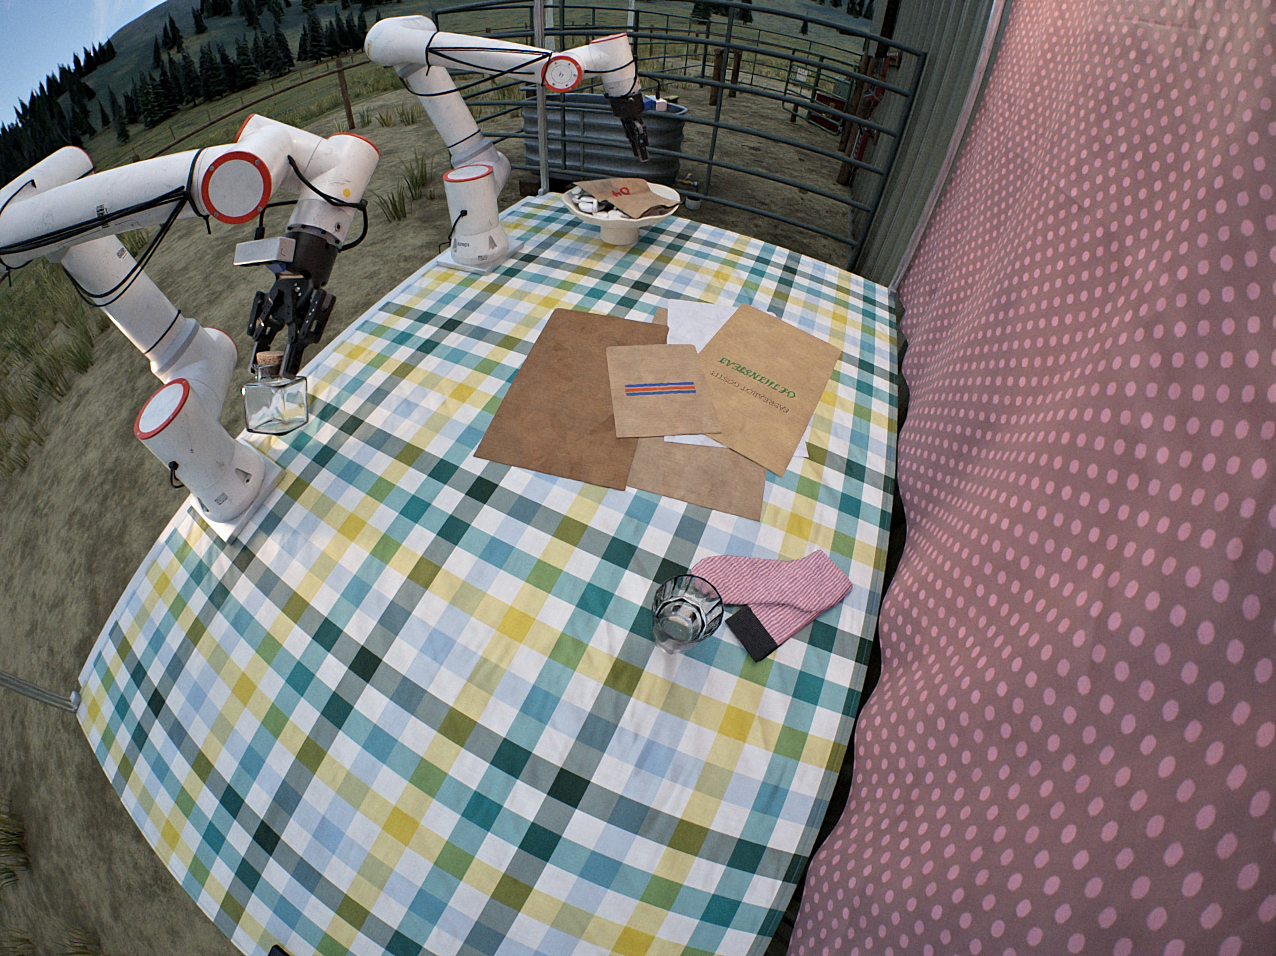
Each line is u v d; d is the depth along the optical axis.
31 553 1.141
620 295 0.938
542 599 0.564
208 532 0.575
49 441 1.605
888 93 2.359
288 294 0.403
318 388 0.763
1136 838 0.076
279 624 0.510
